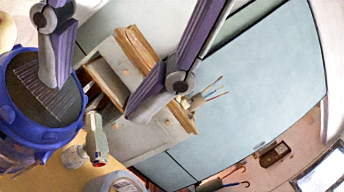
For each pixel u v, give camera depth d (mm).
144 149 836
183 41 53
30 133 67
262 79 1033
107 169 233
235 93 1064
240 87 1050
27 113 69
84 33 995
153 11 958
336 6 819
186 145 1204
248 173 1985
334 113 1168
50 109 86
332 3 816
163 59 1020
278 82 1041
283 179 1509
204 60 992
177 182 1365
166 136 800
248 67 1005
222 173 2297
